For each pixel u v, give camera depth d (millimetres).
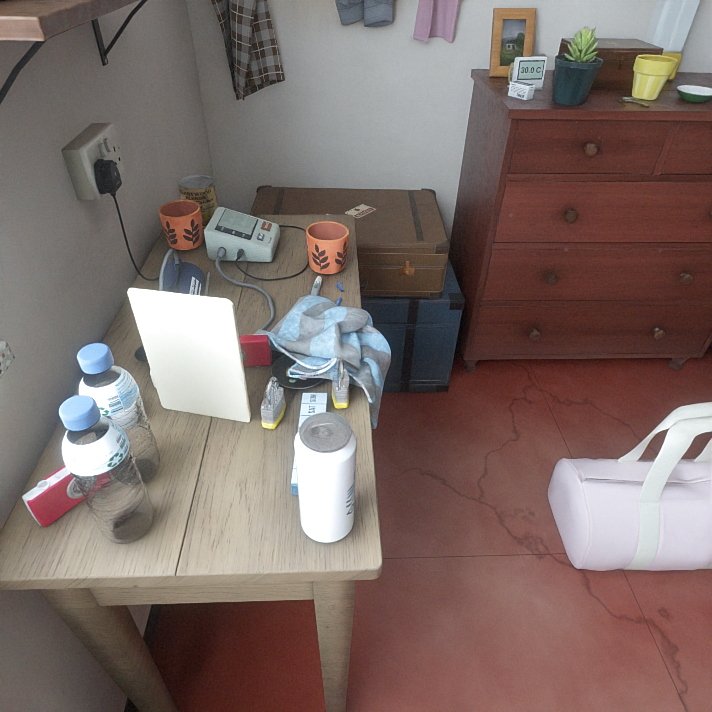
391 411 1832
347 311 943
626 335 1875
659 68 1389
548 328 1840
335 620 754
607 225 1595
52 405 810
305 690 1164
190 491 682
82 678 898
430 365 1826
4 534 630
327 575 609
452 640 1251
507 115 1370
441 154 1917
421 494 1569
